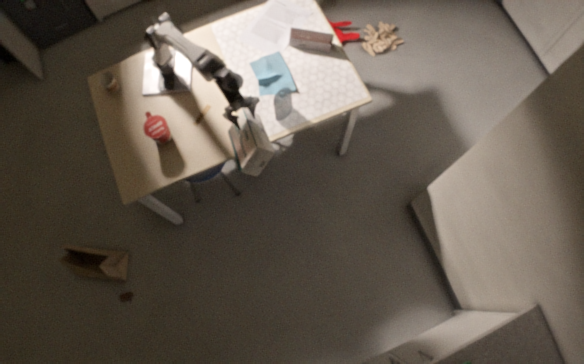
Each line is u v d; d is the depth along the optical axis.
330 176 2.363
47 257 2.262
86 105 2.506
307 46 1.734
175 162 1.637
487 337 1.299
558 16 2.148
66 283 2.224
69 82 2.554
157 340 2.145
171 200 2.340
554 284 1.192
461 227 1.723
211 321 2.170
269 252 2.260
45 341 2.138
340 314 2.172
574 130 0.882
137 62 1.759
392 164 2.376
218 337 2.148
